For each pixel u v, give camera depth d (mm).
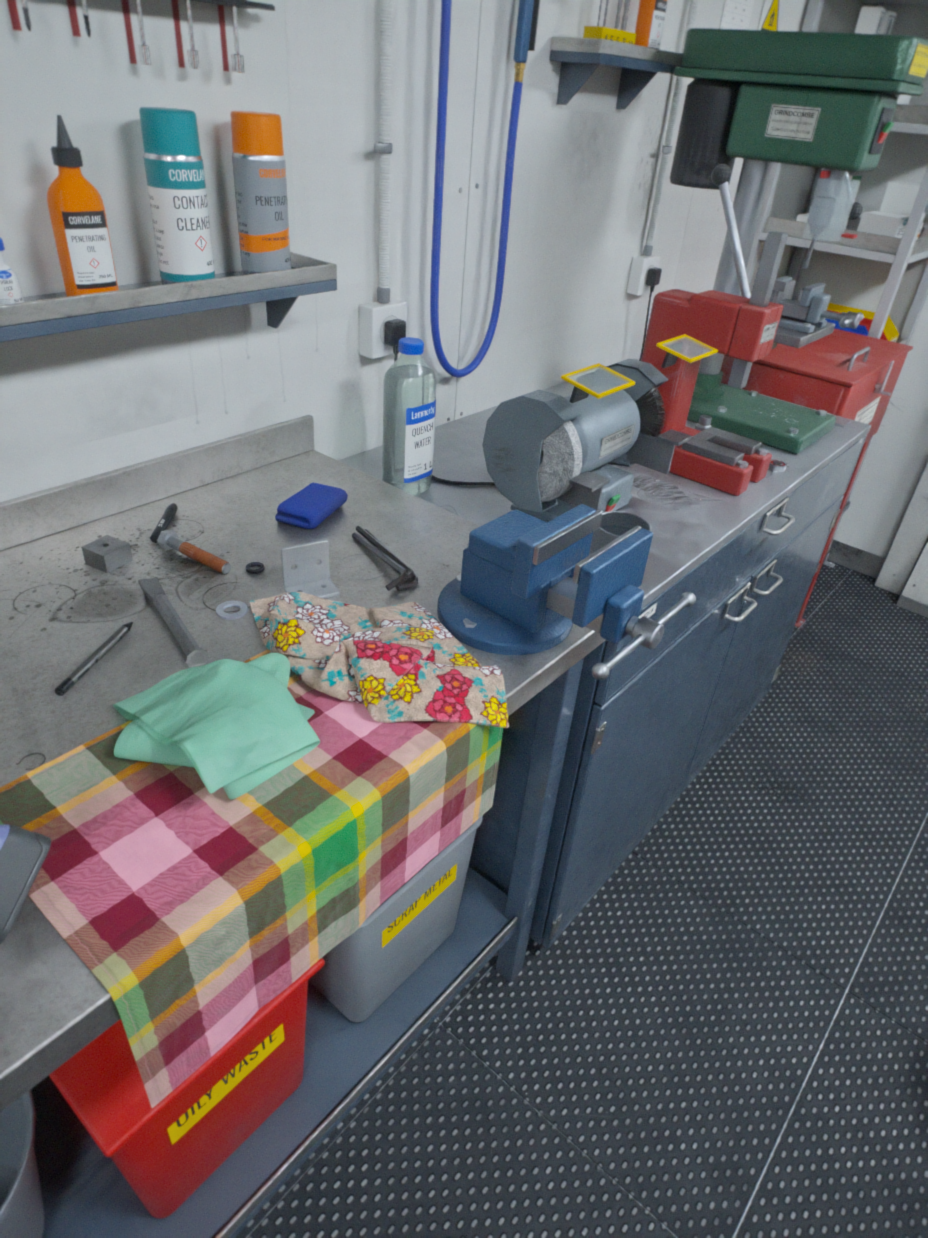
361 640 842
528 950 1622
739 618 1505
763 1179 1307
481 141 1401
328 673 825
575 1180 1285
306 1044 1253
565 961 1607
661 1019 1521
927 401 2700
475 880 1535
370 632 904
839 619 2782
